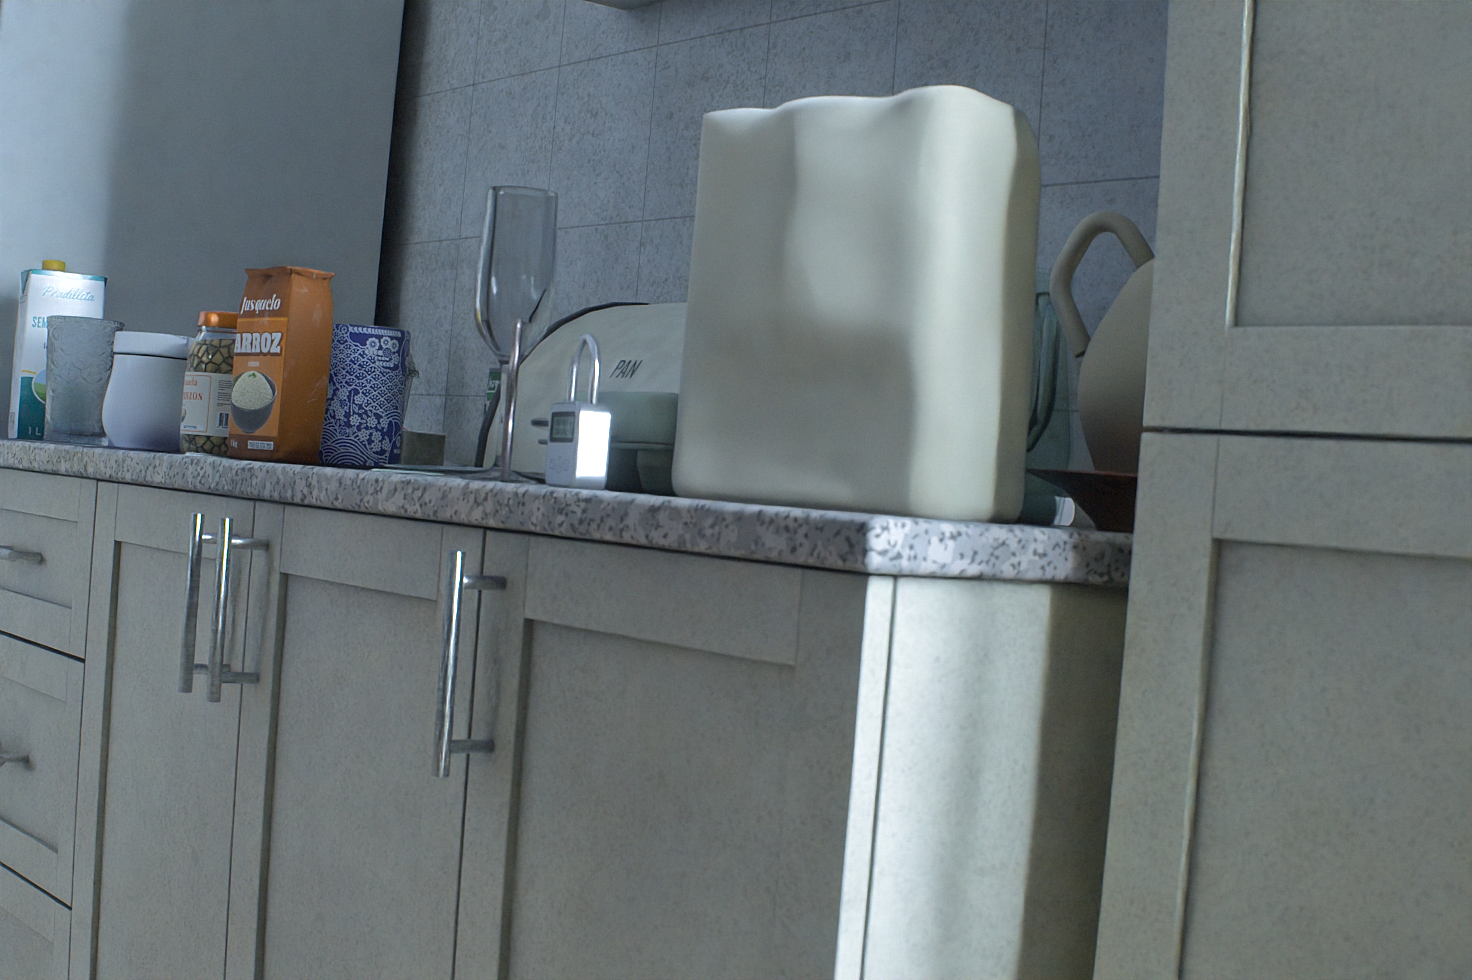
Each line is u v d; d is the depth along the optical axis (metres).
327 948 1.568
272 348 1.766
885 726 1.112
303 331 1.766
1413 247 1.014
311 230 2.636
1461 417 0.978
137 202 2.486
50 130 2.410
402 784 1.490
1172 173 1.133
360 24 2.664
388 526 1.514
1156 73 1.725
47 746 2.078
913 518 1.105
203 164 2.538
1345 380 1.034
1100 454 1.427
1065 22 1.812
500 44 2.570
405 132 2.748
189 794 1.786
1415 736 0.995
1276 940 1.051
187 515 1.805
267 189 2.595
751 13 2.170
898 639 1.113
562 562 1.330
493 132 2.567
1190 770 1.096
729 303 1.308
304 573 1.616
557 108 2.455
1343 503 1.030
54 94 2.410
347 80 2.657
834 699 1.115
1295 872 1.045
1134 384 1.388
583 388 1.829
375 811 1.519
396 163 2.761
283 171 2.607
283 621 1.656
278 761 1.651
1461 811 0.970
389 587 1.507
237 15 2.554
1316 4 1.069
